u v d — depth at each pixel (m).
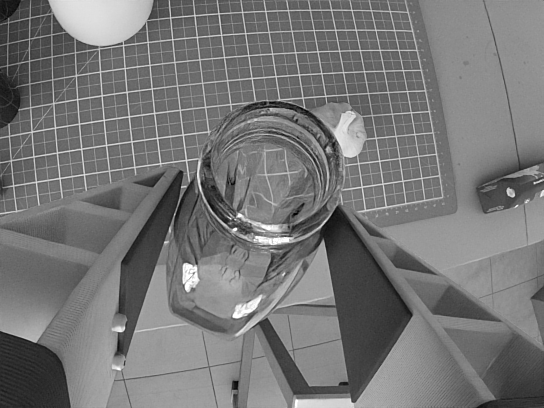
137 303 0.061
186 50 0.359
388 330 0.058
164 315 0.352
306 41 0.384
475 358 0.054
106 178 0.342
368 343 0.063
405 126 0.403
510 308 1.464
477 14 0.436
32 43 0.329
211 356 1.216
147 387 1.170
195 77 0.360
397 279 0.062
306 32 0.384
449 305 0.066
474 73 0.430
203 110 0.361
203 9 0.363
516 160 0.439
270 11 0.377
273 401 1.252
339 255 0.088
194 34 0.361
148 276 0.069
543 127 0.452
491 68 0.436
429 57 0.413
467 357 0.054
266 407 1.246
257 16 0.374
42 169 0.330
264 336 0.753
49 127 0.332
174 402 1.186
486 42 0.436
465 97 0.425
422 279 0.066
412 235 0.405
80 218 0.056
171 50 0.356
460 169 0.420
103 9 0.268
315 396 0.495
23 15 0.326
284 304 0.375
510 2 0.451
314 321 1.288
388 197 0.396
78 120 0.337
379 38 0.401
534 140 0.448
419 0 0.418
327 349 1.295
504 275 1.458
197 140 0.359
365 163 0.392
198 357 1.208
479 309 0.060
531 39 0.456
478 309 0.060
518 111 0.443
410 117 0.405
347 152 0.357
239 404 1.027
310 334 1.284
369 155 0.393
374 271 0.068
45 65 0.331
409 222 0.401
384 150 0.397
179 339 1.198
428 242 0.409
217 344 1.221
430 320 0.051
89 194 0.062
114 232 0.058
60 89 0.334
